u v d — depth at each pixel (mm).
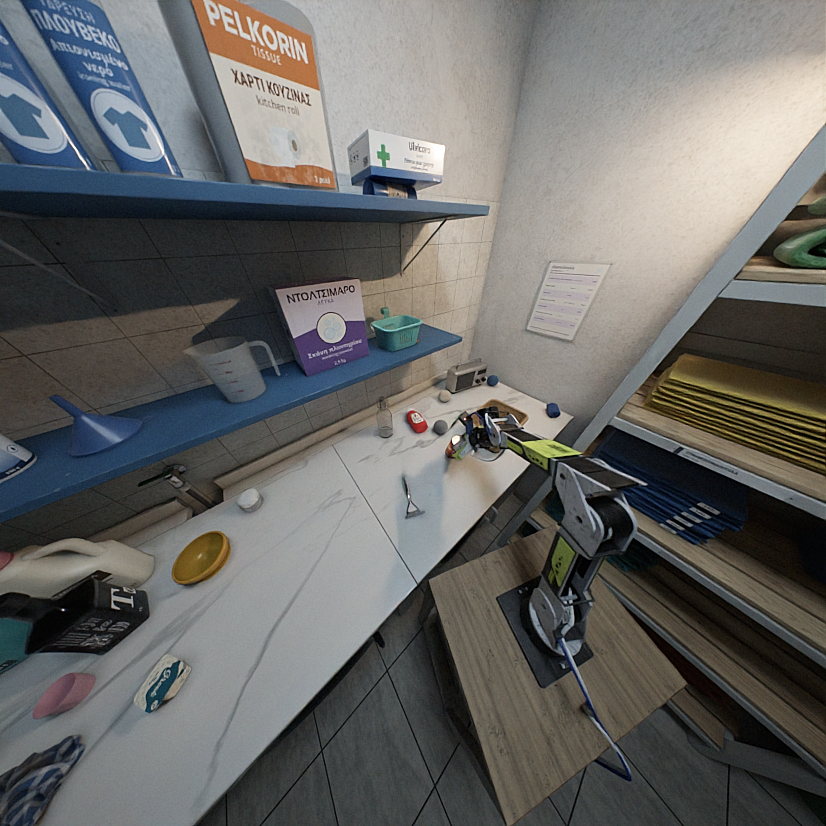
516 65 723
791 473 432
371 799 757
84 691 430
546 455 372
